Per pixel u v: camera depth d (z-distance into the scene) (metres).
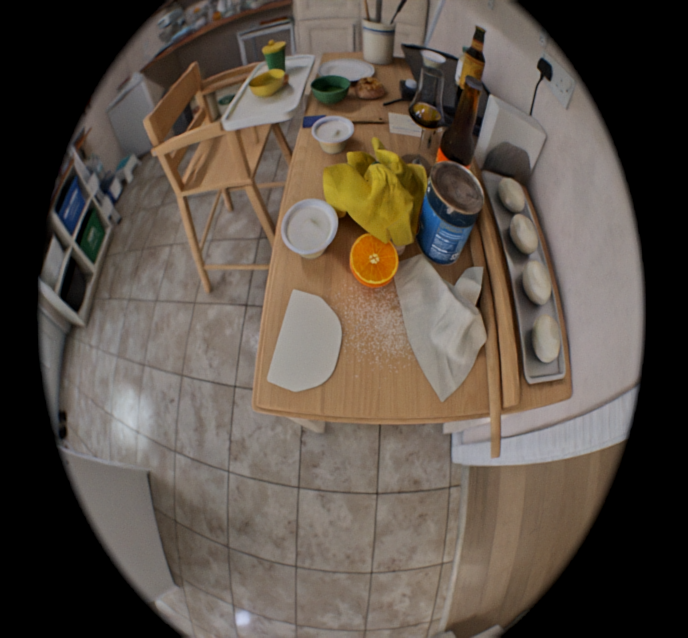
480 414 0.345
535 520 0.788
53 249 0.709
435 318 0.374
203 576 0.754
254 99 0.617
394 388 0.348
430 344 0.365
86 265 1.163
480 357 0.357
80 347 1.157
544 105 0.347
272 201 1.458
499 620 0.554
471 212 0.306
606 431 0.197
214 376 1.119
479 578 0.730
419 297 0.387
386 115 0.590
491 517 0.851
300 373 0.355
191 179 0.795
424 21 1.046
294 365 0.358
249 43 1.609
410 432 1.027
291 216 0.405
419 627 0.659
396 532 0.879
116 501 0.574
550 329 0.333
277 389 0.350
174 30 1.013
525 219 0.413
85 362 1.118
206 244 1.376
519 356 0.371
